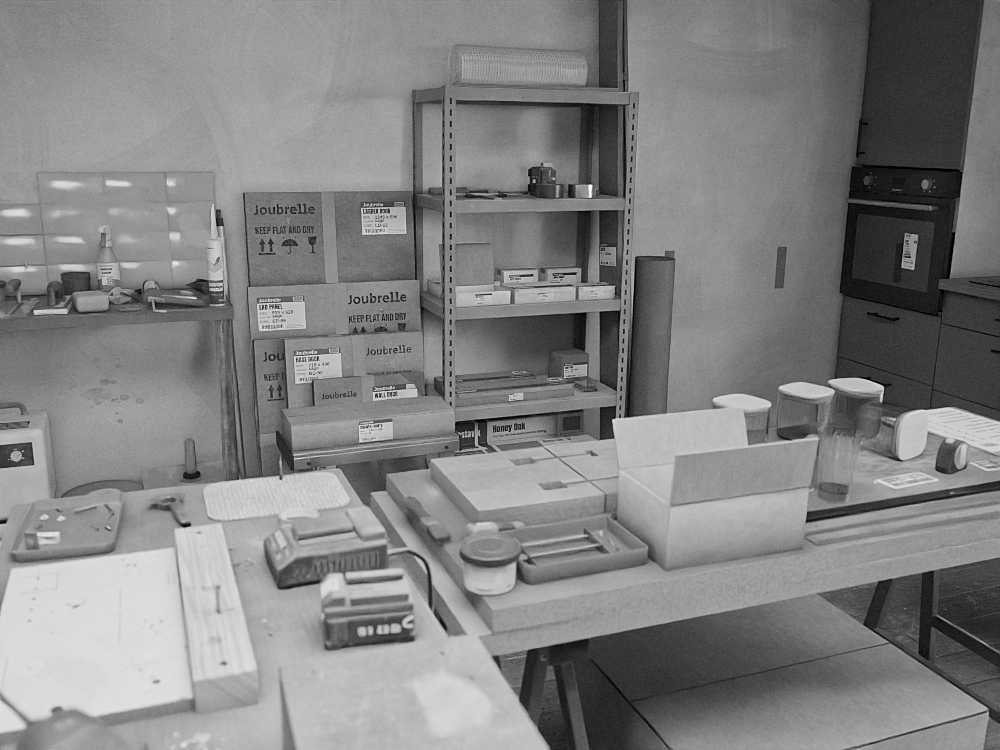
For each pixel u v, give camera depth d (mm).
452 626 1420
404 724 875
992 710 2049
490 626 1361
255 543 1497
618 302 3584
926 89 3899
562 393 3640
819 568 1558
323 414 3074
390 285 3547
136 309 2960
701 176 4045
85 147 3172
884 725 1794
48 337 3268
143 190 3260
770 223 4227
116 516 1587
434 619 1268
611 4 3581
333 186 3498
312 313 3456
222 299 3056
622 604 1427
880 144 4164
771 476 1491
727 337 4286
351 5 3372
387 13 3423
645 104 3873
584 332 3982
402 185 3590
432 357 3796
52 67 3082
